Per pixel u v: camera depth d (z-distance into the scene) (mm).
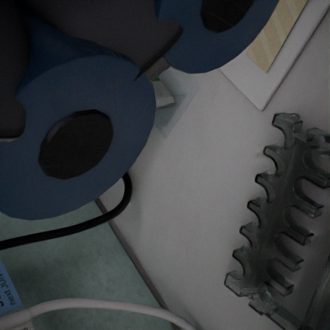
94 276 406
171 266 396
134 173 414
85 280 400
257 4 65
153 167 394
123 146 63
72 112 54
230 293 351
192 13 58
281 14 280
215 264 358
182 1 56
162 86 364
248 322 342
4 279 323
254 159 317
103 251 427
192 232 371
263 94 299
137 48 55
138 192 414
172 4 55
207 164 349
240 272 341
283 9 279
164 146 380
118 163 65
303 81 282
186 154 363
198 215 364
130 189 401
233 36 66
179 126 364
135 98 59
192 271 378
